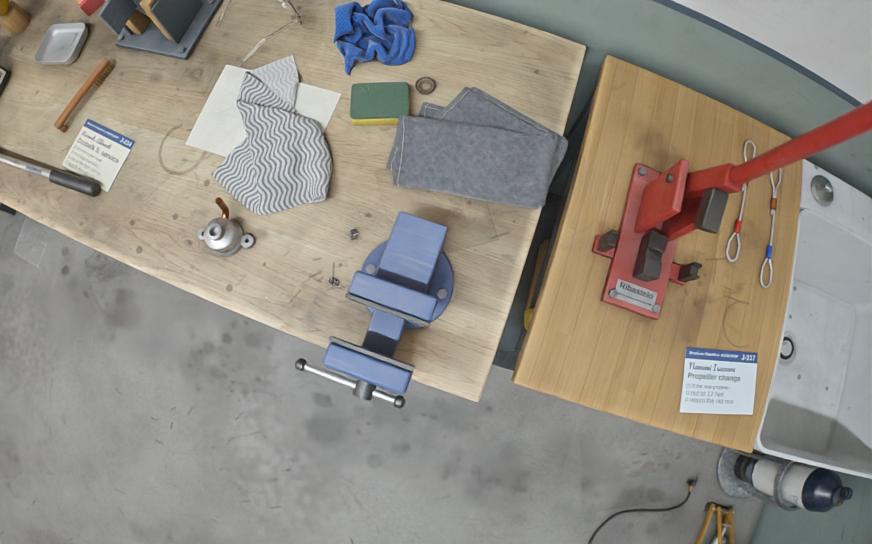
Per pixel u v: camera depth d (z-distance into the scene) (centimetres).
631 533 145.7
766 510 142.9
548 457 151.3
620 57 80.1
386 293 58.2
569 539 145.9
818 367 102.1
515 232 72.6
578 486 149.3
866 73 53.5
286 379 156.2
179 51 77.8
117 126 76.5
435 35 79.0
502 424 153.5
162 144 75.7
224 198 73.8
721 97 77.9
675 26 66.8
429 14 79.9
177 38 77.1
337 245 72.4
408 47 76.3
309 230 72.8
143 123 76.5
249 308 70.6
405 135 73.1
